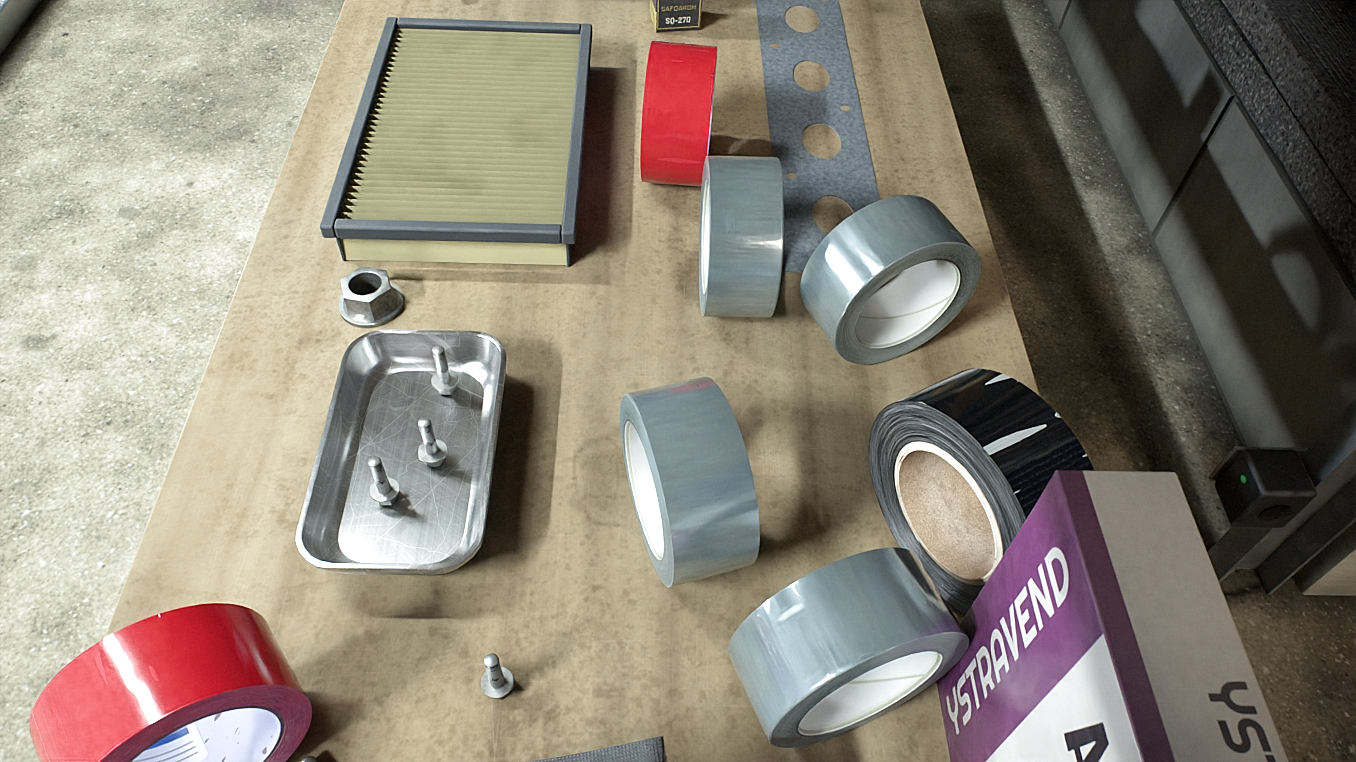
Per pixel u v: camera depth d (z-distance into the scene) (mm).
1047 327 983
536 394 651
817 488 615
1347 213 774
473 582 564
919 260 607
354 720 512
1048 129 1189
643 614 556
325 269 715
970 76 1252
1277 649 776
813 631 444
